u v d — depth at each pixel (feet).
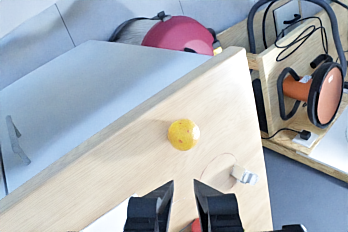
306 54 3.742
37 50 3.413
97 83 1.927
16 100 2.317
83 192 1.129
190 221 1.623
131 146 1.216
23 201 0.973
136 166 1.263
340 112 3.777
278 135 3.831
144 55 2.106
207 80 1.383
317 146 3.467
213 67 1.391
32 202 0.997
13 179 1.231
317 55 3.965
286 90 3.491
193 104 1.370
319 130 3.637
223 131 1.568
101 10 3.789
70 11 3.527
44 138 1.484
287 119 3.543
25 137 1.584
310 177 3.341
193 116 1.393
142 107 1.266
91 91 1.836
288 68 3.247
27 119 1.822
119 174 1.217
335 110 3.354
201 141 1.480
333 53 4.328
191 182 1.525
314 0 3.832
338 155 3.219
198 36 3.079
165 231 0.653
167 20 3.043
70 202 1.102
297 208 3.051
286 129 3.725
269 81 3.334
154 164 1.325
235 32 4.718
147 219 0.546
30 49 3.352
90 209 1.172
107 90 1.755
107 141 1.137
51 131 1.528
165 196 0.662
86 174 1.116
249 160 1.821
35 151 1.392
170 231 1.539
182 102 1.324
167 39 2.924
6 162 1.399
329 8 3.728
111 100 1.605
